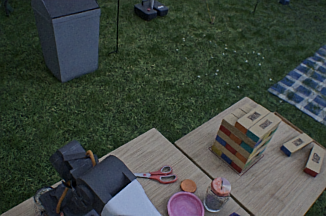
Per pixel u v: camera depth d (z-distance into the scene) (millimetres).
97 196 433
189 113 2206
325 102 2545
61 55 2121
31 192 1608
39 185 1644
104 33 2916
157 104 2257
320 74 2866
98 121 2051
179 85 2464
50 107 2090
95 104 2156
